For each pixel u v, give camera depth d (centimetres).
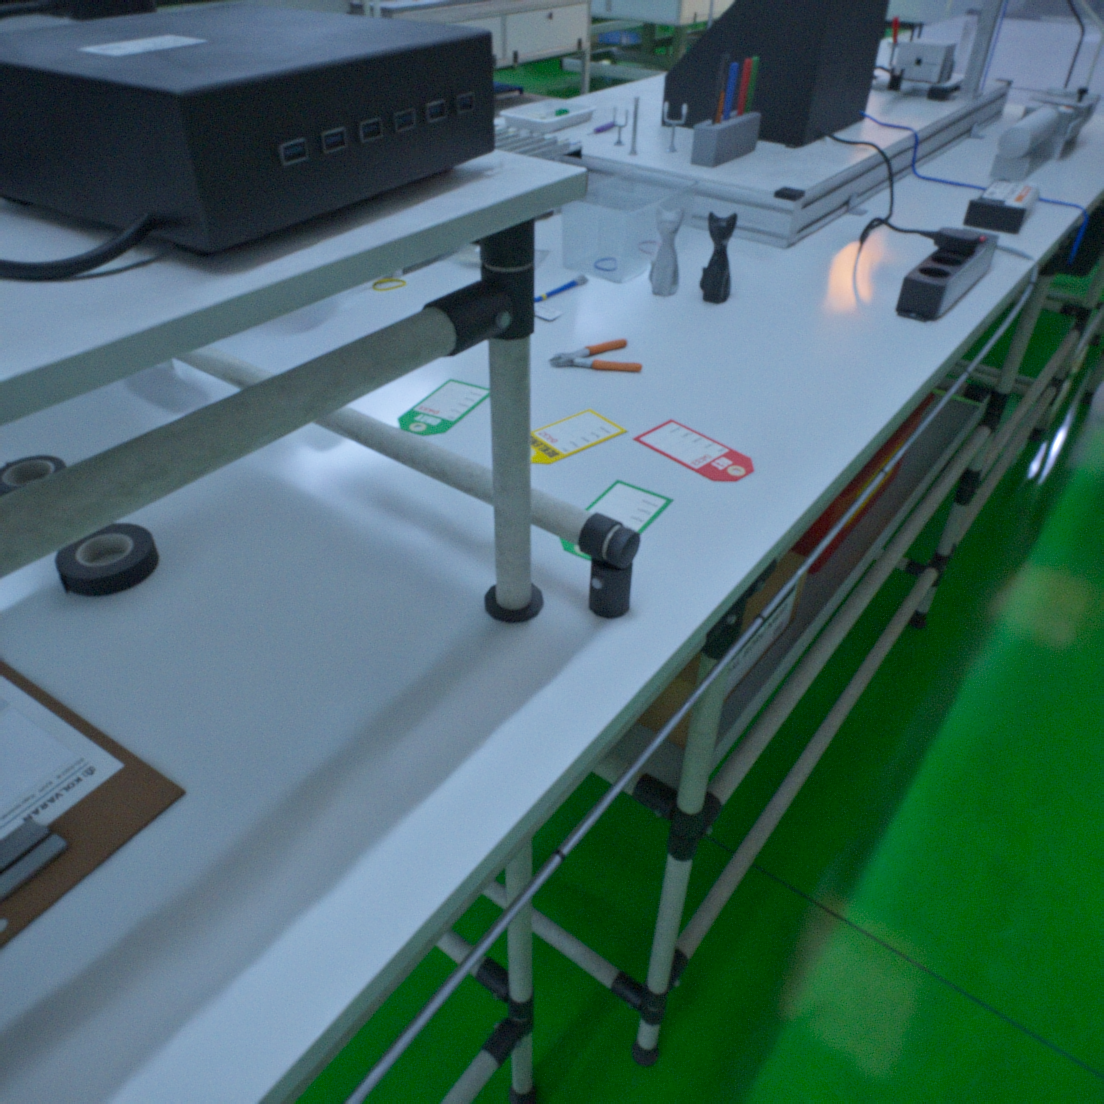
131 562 69.5
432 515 78.1
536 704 60.5
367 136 39.8
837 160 146.0
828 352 105.6
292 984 45.1
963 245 118.5
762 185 133.9
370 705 60.3
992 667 197.7
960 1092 128.5
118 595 69.2
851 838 162.2
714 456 86.2
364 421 76.4
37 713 59.0
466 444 87.9
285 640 65.3
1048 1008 138.1
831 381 99.5
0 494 77.8
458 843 51.8
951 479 155.7
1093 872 157.1
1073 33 325.8
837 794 170.0
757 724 110.2
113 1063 42.1
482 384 98.2
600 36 962.3
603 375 100.3
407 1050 132.4
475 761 56.5
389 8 437.7
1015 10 561.2
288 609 68.0
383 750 57.2
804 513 79.5
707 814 99.4
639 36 964.7
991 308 116.9
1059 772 174.6
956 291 116.5
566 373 100.6
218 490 81.0
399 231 40.2
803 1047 133.2
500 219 44.8
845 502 123.8
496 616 67.0
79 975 45.4
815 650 120.7
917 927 148.6
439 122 43.6
